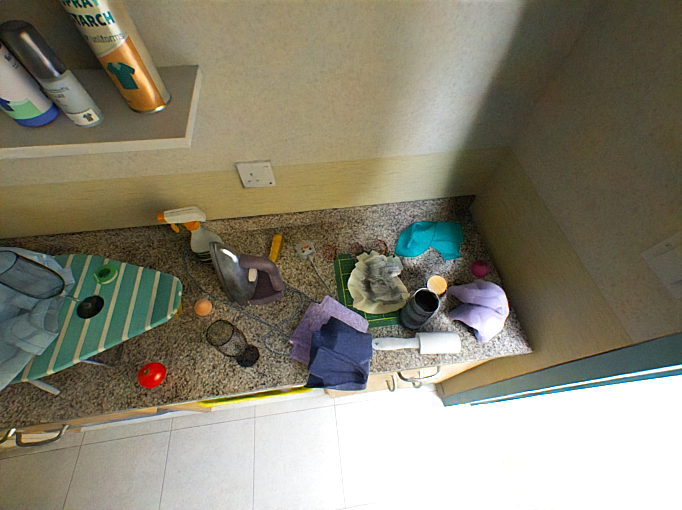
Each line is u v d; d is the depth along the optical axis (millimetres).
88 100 432
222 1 472
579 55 593
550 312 733
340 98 632
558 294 703
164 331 796
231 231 956
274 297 819
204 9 478
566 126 636
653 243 499
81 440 1433
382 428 1466
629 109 514
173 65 539
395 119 694
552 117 668
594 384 797
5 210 782
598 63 558
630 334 552
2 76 393
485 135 771
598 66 559
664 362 507
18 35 352
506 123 747
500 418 1496
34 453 1408
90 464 1387
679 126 451
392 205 950
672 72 454
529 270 788
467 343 789
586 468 1401
